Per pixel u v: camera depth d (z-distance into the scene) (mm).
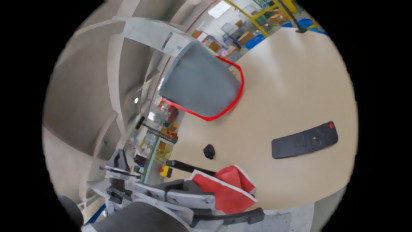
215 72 269
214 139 344
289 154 103
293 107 131
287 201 69
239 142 239
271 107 189
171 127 4711
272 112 182
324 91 50
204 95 302
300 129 106
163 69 5748
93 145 2005
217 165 266
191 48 206
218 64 273
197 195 65
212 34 3633
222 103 327
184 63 222
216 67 267
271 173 128
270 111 189
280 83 178
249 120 241
